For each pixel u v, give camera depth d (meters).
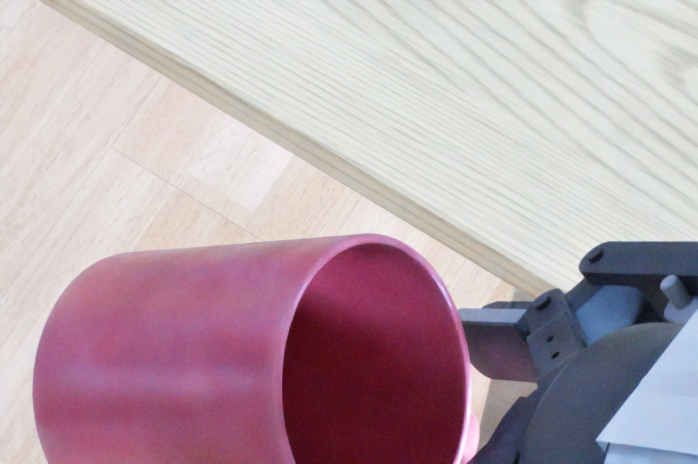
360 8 0.688
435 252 1.432
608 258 0.484
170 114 1.480
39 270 1.438
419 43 0.683
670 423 0.353
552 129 0.669
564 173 0.663
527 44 0.681
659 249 0.469
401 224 1.441
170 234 1.444
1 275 1.437
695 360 0.364
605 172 0.662
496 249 0.655
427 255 1.431
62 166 1.467
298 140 0.678
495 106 0.673
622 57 0.678
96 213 1.452
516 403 0.461
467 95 0.675
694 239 0.653
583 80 0.675
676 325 0.395
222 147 1.468
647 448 0.357
